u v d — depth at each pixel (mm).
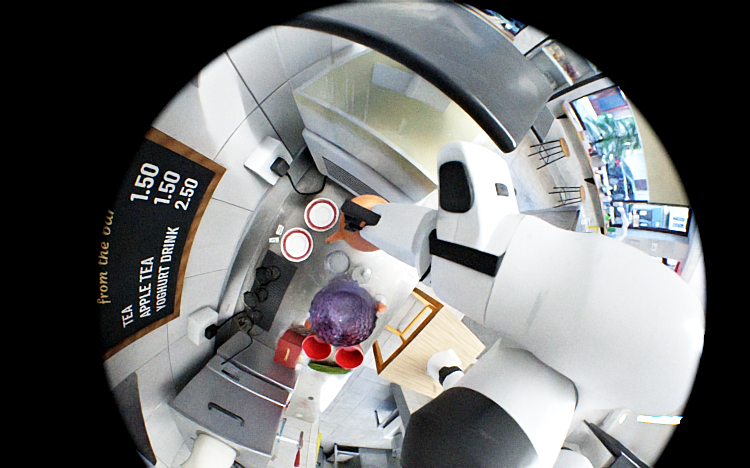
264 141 168
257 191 269
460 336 744
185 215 112
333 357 606
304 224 437
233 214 240
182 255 140
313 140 212
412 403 1555
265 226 383
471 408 66
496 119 68
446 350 745
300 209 417
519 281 63
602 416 1597
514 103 63
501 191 72
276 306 478
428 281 142
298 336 522
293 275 472
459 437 52
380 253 537
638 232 896
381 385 1884
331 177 379
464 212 74
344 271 508
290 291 486
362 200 219
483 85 54
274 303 471
